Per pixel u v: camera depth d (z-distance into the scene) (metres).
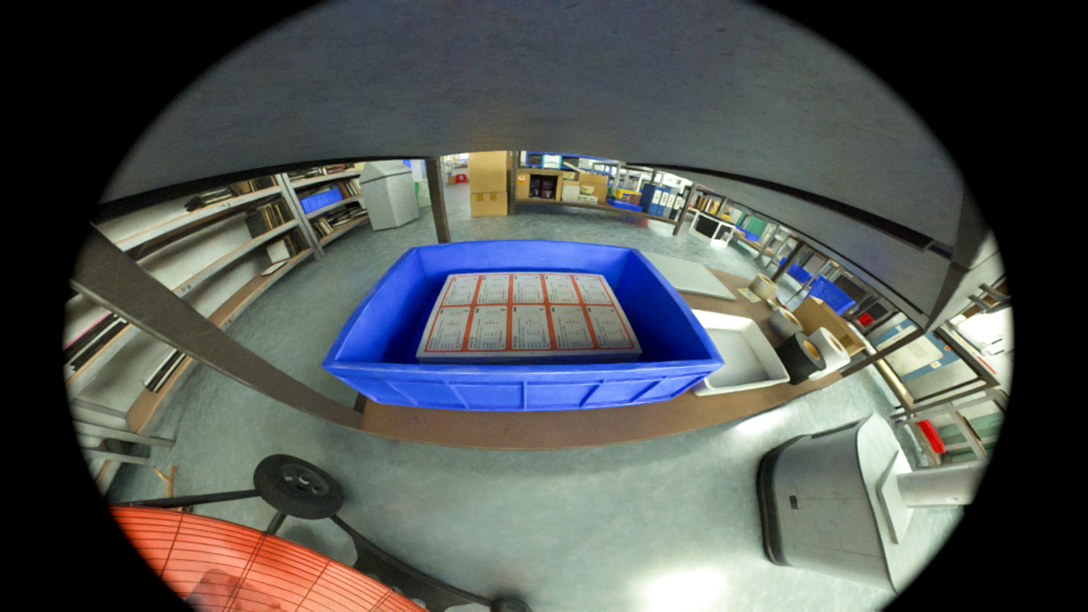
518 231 1.271
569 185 1.412
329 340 0.594
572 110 0.080
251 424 0.305
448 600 0.126
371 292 0.280
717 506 0.292
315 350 0.556
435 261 0.432
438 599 0.123
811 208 0.096
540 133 0.171
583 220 1.588
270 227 0.592
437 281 0.486
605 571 0.209
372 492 0.302
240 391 0.365
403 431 0.295
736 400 0.354
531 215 1.605
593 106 0.067
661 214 1.520
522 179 1.276
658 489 0.354
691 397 0.363
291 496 0.141
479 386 0.229
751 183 0.130
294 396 0.160
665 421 0.330
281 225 0.665
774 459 0.317
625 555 0.236
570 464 0.410
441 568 0.197
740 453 0.390
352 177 1.376
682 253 1.314
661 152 0.171
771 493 0.248
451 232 1.272
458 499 0.333
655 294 0.356
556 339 0.310
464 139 0.191
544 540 0.276
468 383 0.228
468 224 1.398
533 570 0.217
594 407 0.324
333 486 0.260
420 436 0.294
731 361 0.417
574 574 0.208
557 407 0.319
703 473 0.368
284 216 0.658
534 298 0.369
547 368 0.206
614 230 1.460
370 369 0.190
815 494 0.139
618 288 0.515
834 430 0.236
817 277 1.899
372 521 0.248
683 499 0.325
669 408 0.348
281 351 0.530
